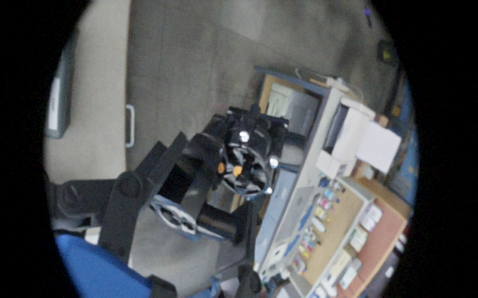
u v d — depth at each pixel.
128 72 1.052
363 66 2.411
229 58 1.359
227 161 0.147
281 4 1.372
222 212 0.109
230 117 0.178
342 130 0.944
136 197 0.068
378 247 1.211
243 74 1.479
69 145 0.316
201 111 1.426
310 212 1.410
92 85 0.301
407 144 3.347
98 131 0.339
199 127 1.477
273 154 0.142
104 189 0.065
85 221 0.064
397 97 3.350
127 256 0.055
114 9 0.269
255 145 0.141
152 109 1.227
